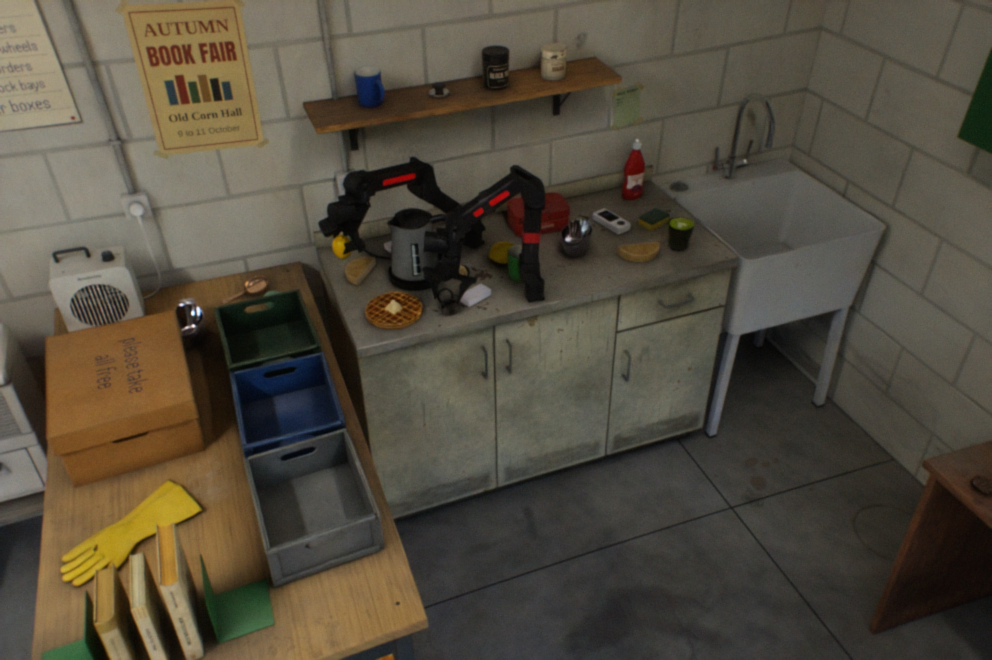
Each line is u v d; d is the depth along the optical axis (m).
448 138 2.909
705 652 2.715
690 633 2.765
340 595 1.879
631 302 2.820
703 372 3.155
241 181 2.741
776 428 3.486
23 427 2.591
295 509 2.056
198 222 2.770
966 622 2.809
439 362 2.670
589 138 3.113
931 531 2.508
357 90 2.607
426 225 2.641
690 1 2.951
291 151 2.742
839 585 2.907
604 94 3.033
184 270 2.849
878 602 2.859
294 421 2.297
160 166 2.630
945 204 2.858
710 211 3.353
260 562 1.954
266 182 2.771
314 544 1.974
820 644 2.740
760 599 2.862
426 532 3.090
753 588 2.895
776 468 3.315
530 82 2.764
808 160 3.412
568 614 2.819
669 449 3.398
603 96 3.036
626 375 3.016
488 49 2.691
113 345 2.308
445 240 2.529
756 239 3.515
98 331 2.358
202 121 2.593
